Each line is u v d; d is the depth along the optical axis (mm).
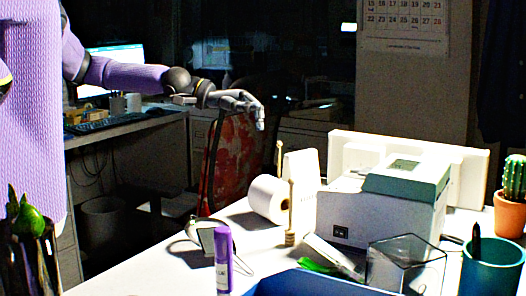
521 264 467
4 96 578
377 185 685
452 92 1751
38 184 689
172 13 2634
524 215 732
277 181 853
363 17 1879
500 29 1354
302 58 6036
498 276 468
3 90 565
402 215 671
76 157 2482
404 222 671
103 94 2378
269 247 765
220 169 1620
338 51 7076
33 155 678
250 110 969
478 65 1961
